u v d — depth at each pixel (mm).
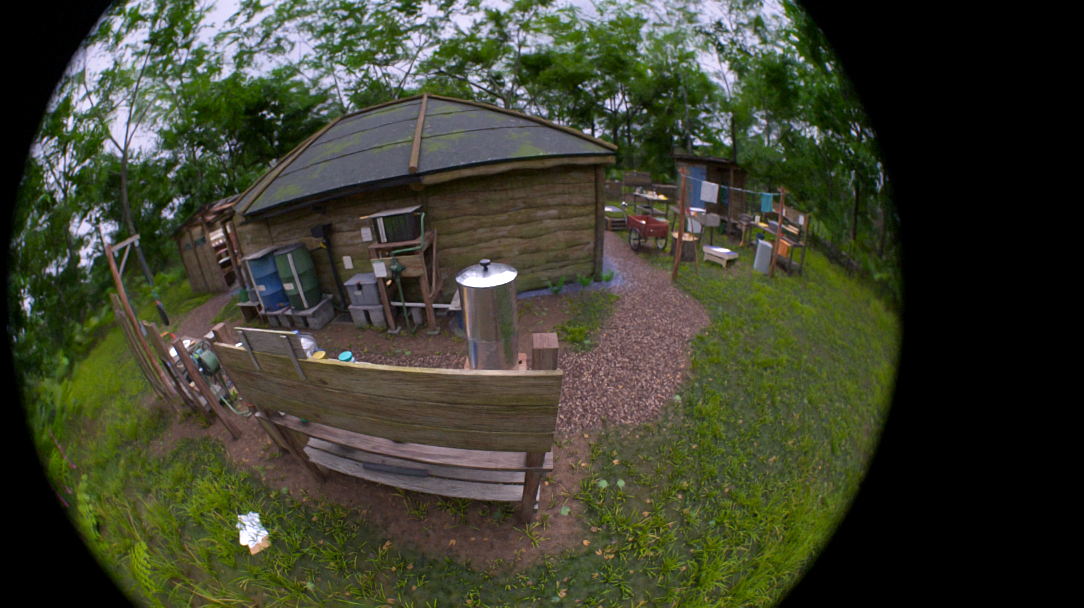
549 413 777
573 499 1377
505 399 781
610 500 1287
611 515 1188
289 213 3822
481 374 757
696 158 6016
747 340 2097
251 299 4114
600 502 1297
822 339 1342
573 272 4069
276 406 1153
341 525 1328
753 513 628
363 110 4933
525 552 1116
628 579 747
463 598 885
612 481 1409
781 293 2592
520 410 792
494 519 1351
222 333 1087
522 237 3731
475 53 17402
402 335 3504
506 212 3573
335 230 3785
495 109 3954
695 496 1021
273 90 11378
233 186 12676
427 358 3017
